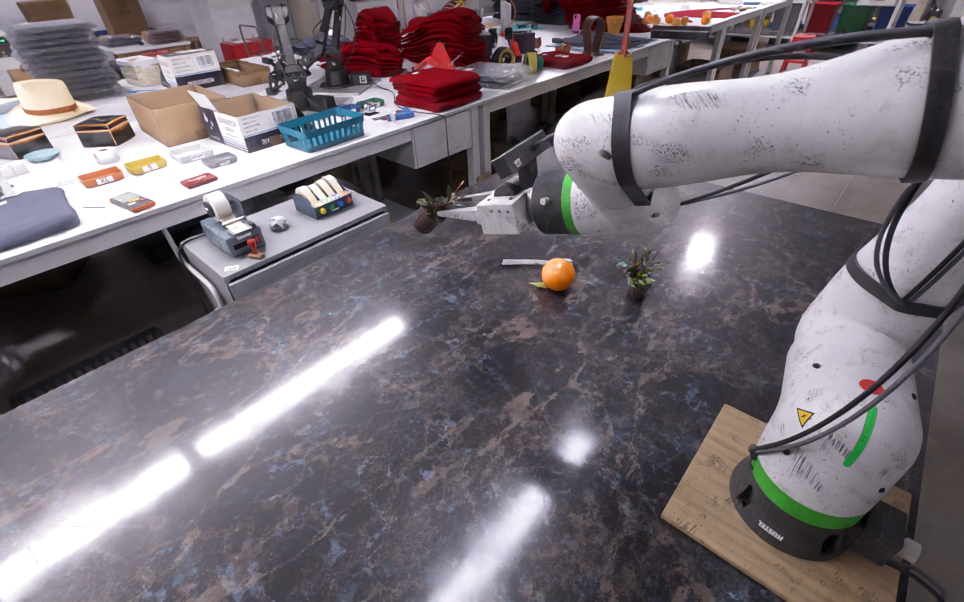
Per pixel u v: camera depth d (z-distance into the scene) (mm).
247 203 2774
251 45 6408
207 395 882
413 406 843
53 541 667
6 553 656
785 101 389
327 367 931
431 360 937
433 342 980
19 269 1258
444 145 2267
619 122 464
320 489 718
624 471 724
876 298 575
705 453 733
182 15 8292
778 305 1038
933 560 1369
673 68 1439
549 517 670
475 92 2309
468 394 862
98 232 1344
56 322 2443
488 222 717
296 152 1797
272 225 1513
